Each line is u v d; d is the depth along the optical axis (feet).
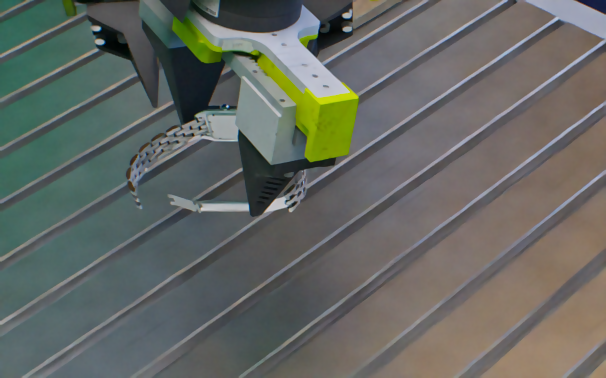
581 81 3.507
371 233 3.073
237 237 3.073
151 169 3.239
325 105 2.096
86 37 3.635
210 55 2.237
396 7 3.754
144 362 2.779
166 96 3.445
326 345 2.818
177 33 2.283
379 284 2.999
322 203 3.147
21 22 3.685
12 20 3.692
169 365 2.826
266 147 2.188
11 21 3.688
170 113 3.393
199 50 2.233
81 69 3.528
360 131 3.346
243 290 2.935
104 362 2.778
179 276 2.978
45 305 2.935
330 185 3.194
